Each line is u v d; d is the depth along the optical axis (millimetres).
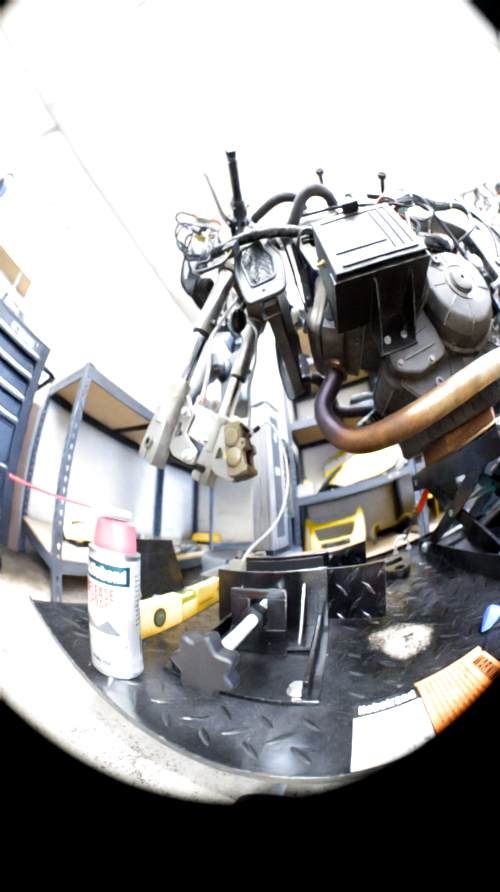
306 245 517
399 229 260
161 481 1757
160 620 209
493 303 201
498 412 347
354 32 611
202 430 2607
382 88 930
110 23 483
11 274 757
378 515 1394
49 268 1103
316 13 566
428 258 229
